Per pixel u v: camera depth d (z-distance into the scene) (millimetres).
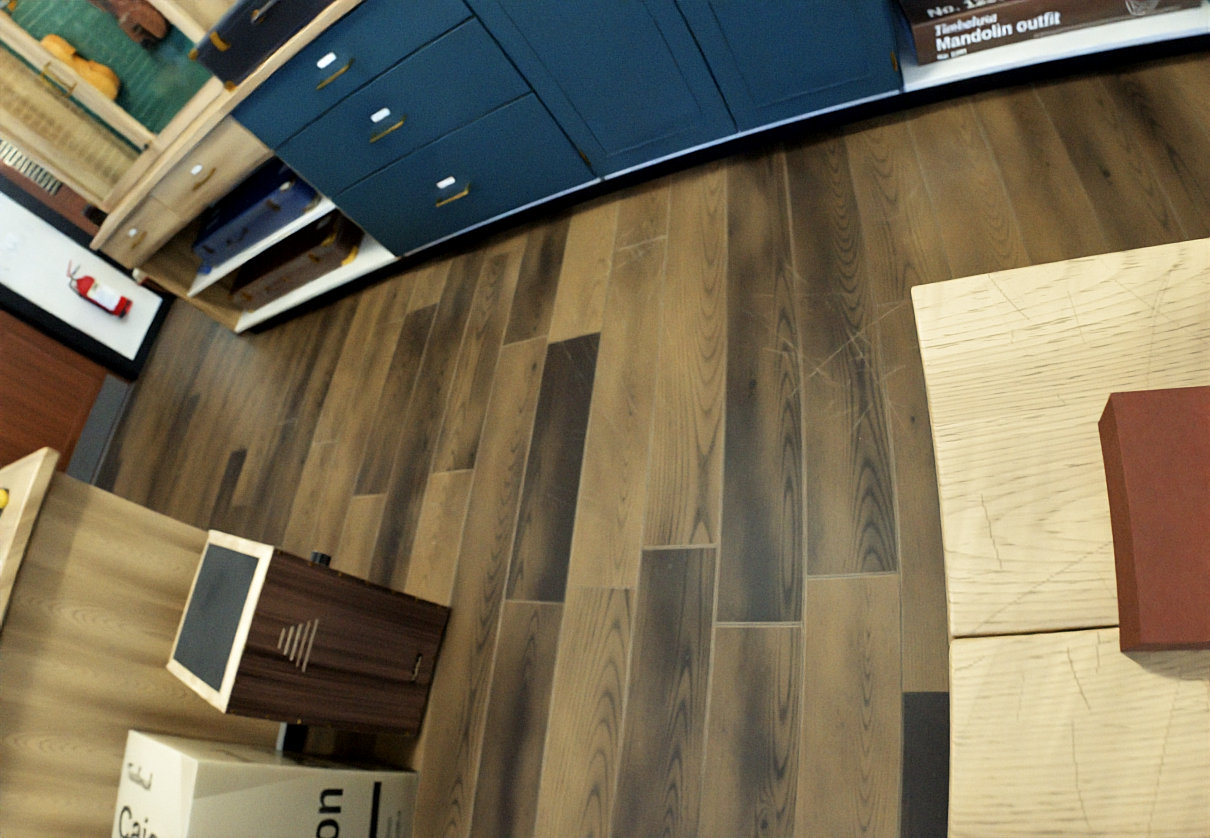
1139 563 144
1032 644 170
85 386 3377
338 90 1361
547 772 1052
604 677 1087
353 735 1322
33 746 822
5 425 2885
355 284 2242
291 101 1393
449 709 1223
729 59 1201
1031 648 170
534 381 1522
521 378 1551
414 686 1226
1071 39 1009
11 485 1042
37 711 846
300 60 1278
